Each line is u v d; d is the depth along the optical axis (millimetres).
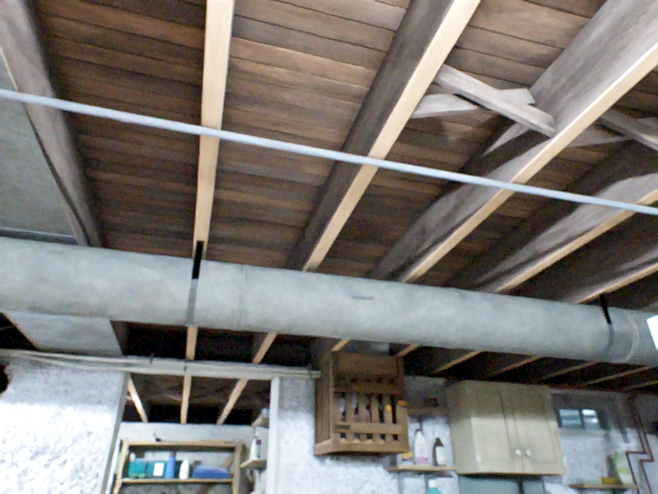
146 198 1676
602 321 1889
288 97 1251
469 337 1745
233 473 5211
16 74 965
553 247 1644
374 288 1682
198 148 1434
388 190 1633
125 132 1373
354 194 1304
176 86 1219
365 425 2536
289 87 1220
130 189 1626
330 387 2636
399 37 1050
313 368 3062
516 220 1811
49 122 1172
